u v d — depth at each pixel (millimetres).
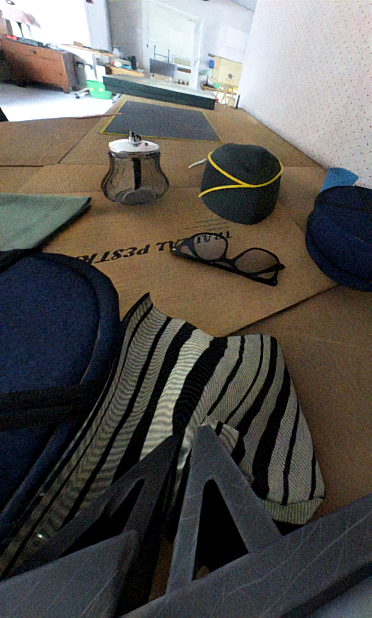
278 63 1019
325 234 261
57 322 100
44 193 285
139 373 101
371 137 560
